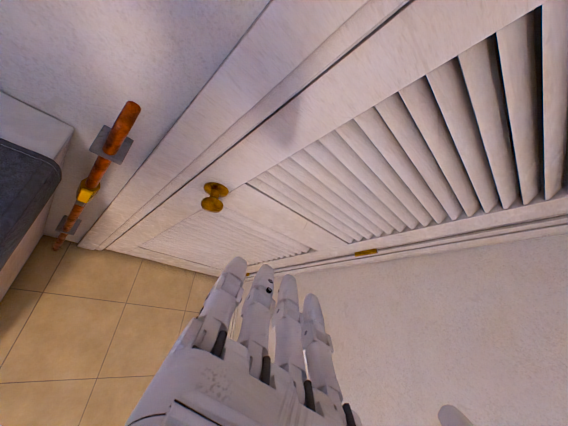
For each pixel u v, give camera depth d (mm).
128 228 856
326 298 1072
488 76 328
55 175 416
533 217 605
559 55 295
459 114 377
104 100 386
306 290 1169
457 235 722
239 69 306
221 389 62
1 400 835
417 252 832
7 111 383
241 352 85
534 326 615
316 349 121
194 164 498
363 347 881
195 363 66
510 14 253
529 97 353
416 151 447
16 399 858
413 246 805
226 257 1149
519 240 687
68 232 805
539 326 610
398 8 254
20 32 306
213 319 92
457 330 715
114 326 1104
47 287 985
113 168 552
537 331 609
